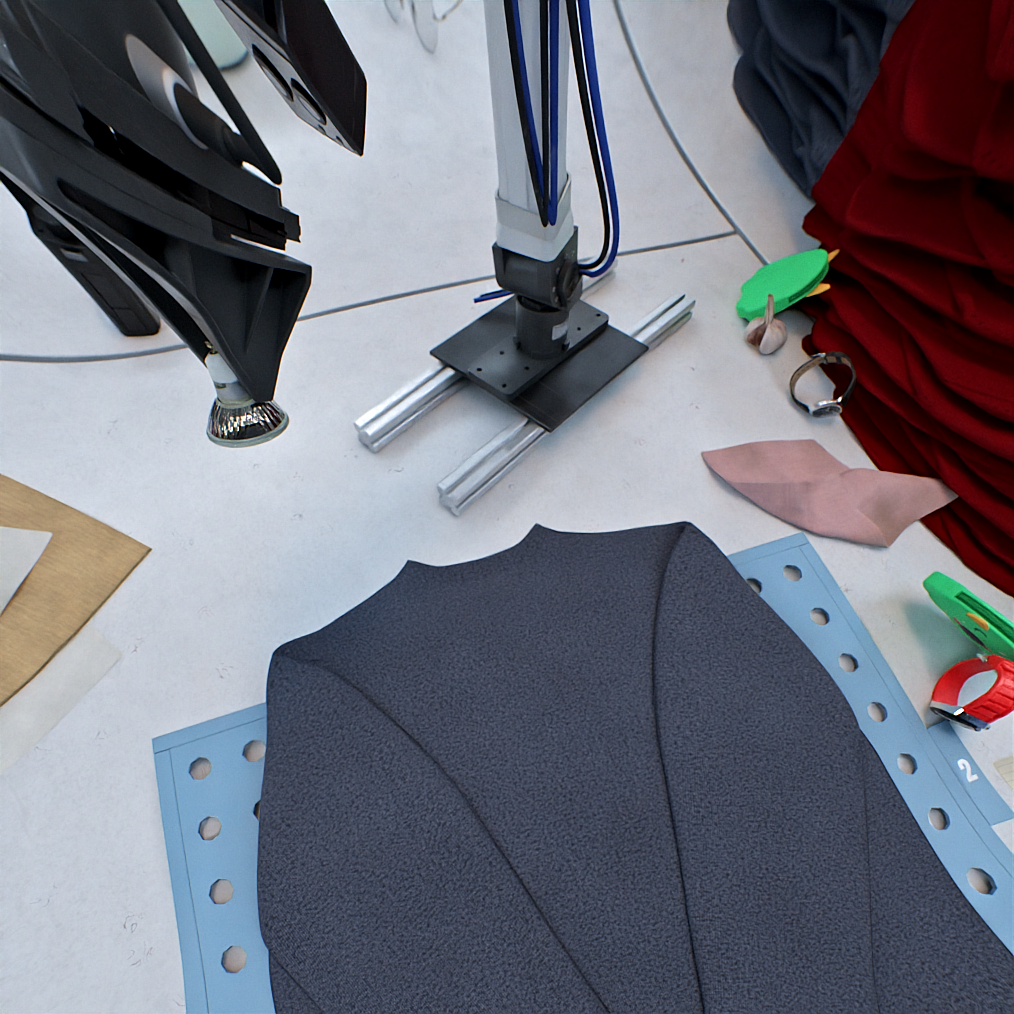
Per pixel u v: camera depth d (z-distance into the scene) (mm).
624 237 839
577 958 429
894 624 577
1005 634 470
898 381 615
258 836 450
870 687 535
